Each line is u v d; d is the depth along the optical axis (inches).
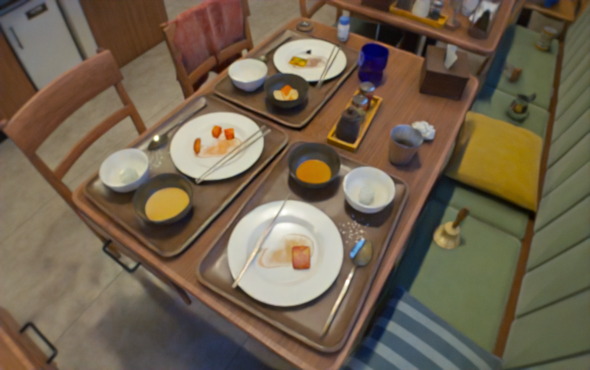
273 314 24.40
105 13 79.16
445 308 36.32
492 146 45.32
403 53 45.83
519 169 43.20
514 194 42.44
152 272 29.84
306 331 23.77
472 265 39.27
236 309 24.85
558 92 61.09
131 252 28.74
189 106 37.44
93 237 59.56
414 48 61.83
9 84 67.62
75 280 54.55
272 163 33.43
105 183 28.57
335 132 34.89
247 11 53.95
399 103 39.41
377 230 29.01
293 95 38.63
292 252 26.88
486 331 34.66
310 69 42.39
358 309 24.38
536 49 69.57
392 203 30.64
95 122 77.47
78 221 61.43
